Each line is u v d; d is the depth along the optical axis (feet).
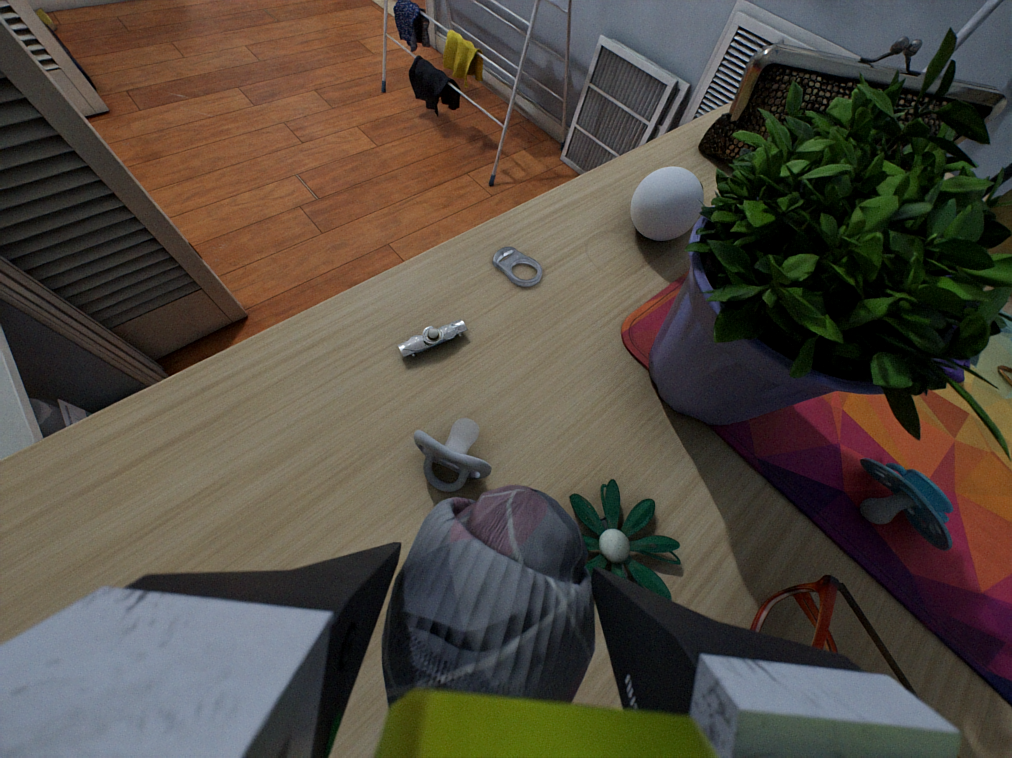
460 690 0.322
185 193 5.013
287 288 4.476
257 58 6.726
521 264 1.054
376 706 0.583
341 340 0.879
